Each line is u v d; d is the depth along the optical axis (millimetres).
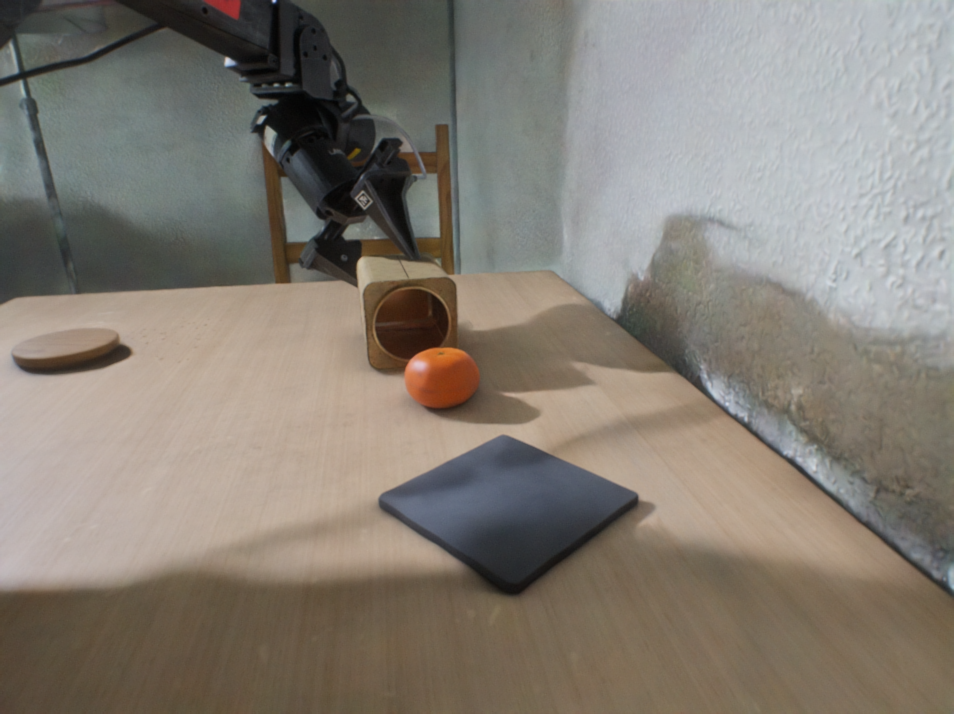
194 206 1874
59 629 255
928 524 303
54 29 1634
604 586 273
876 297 325
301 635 250
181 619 259
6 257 1839
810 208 370
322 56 583
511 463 361
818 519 316
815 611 258
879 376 326
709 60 467
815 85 358
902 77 299
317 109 604
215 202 1880
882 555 290
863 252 331
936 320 290
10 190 1782
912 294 302
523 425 420
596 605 263
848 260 342
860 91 326
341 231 611
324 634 250
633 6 593
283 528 317
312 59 569
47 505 339
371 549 300
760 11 403
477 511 317
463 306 694
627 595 268
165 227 1881
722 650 239
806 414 386
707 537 304
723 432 406
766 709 215
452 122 1894
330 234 615
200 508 334
